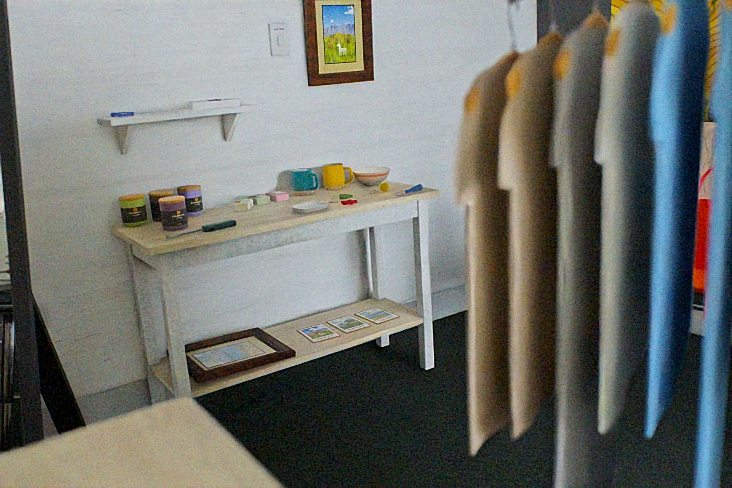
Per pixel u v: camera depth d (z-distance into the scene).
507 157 1.005
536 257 1.137
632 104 1.023
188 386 2.260
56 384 2.297
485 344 1.166
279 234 2.352
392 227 3.123
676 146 0.963
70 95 2.298
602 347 1.024
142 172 2.471
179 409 1.010
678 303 1.144
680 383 2.572
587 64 1.050
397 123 3.038
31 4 2.190
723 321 1.042
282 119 2.733
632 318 1.184
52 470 0.876
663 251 0.960
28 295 1.817
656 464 2.095
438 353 2.970
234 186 2.672
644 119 1.112
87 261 2.421
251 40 2.607
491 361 1.192
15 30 2.178
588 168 1.101
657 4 2.819
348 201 2.495
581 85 1.031
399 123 3.044
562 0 3.234
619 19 0.951
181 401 1.034
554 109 1.154
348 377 2.804
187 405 1.021
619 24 0.946
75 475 0.861
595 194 1.154
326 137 2.856
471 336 1.119
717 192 0.912
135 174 2.459
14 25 2.175
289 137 2.764
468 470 2.129
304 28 2.717
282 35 2.658
